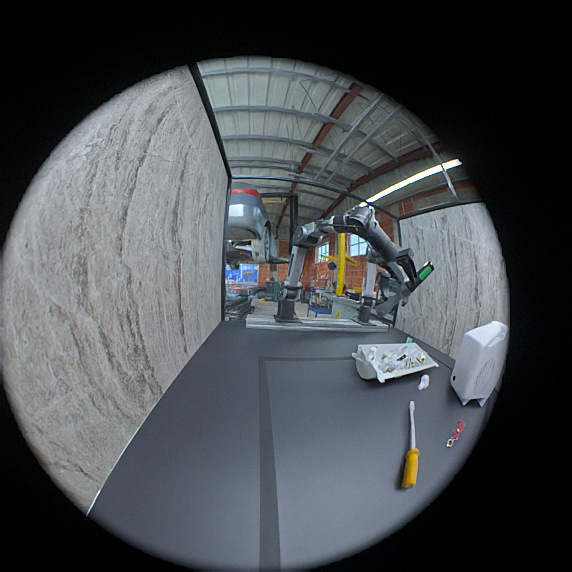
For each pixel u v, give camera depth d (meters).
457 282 0.195
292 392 0.279
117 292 0.138
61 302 0.054
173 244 0.263
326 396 0.257
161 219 0.201
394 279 0.312
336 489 0.071
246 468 0.122
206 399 0.249
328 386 0.288
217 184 0.444
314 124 1.045
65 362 0.055
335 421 0.190
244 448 0.155
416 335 0.528
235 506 0.066
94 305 0.101
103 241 0.097
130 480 0.055
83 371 0.078
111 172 0.058
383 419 0.158
